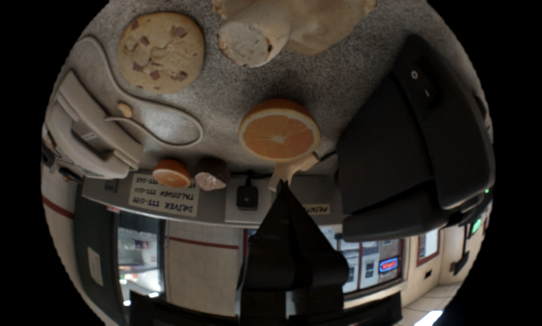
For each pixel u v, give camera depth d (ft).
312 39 0.280
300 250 0.263
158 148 0.884
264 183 1.150
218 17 0.291
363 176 0.531
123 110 0.514
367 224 0.475
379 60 0.365
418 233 0.266
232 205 1.094
